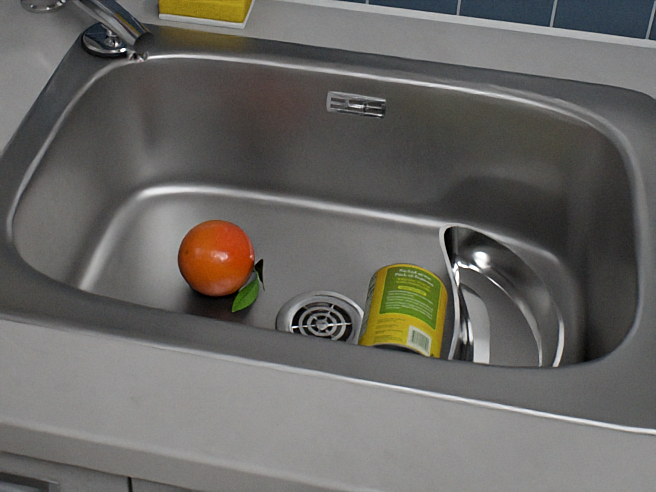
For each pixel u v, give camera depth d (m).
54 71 1.124
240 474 0.753
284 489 0.752
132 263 1.147
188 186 1.229
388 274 1.050
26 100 1.083
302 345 0.833
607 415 0.784
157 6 1.229
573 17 1.184
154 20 1.205
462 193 1.170
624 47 1.177
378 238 1.182
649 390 0.804
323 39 1.180
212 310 1.100
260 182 1.220
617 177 1.029
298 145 1.185
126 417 0.780
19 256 0.908
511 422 0.782
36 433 0.777
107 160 1.162
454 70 1.133
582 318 1.078
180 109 1.182
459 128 1.132
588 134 1.072
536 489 0.738
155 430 0.772
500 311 1.103
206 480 0.765
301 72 1.141
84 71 1.121
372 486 0.738
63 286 0.879
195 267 1.073
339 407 0.790
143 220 1.198
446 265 1.095
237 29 1.193
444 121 1.132
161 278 1.132
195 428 0.774
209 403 0.791
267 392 0.800
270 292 1.124
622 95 1.102
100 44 1.147
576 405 0.792
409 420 0.782
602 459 0.758
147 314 0.856
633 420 0.781
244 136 1.193
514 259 1.112
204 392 0.799
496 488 0.739
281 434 0.771
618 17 1.173
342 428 0.776
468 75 1.126
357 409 0.789
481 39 1.185
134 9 1.223
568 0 1.175
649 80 1.128
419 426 0.778
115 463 0.776
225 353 0.824
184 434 0.769
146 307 0.864
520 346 1.065
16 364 0.817
